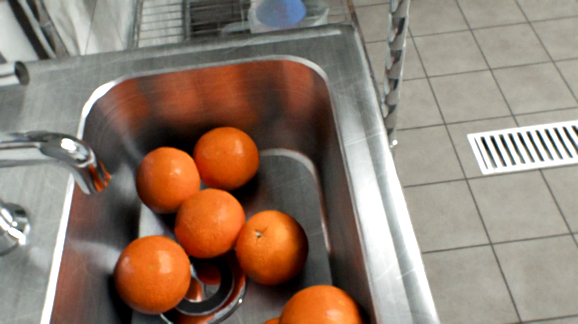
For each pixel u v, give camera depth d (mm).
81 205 454
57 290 393
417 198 1446
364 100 475
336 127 464
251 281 511
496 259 1321
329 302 372
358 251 403
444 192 1451
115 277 465
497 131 1568
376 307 361
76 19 800
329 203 530
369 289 373
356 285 419
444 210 1417
